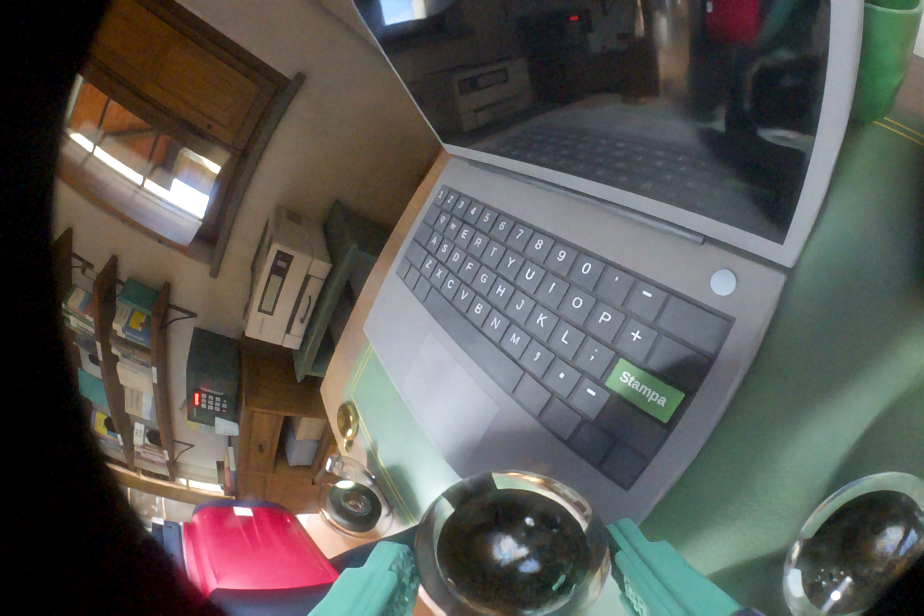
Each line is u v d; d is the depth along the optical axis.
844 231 0.121
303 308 0.823
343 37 0.888
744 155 0.097
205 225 0.821
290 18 0.702
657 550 0.057
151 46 0.333
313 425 0.979
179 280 0.676
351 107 1.044
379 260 0.364
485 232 0.245
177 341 0.682
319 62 0.870
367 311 0.340
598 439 0.140
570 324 0.176
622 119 0.127
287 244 0.746
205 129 0.693
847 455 0.078
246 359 0.849
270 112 0.925
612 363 0.155
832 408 0.095
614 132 0.137
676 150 0.120
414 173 1.374
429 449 0.215
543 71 0.134
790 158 0.083
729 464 0.113
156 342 0.479
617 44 0.098
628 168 0.150
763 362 0.127
